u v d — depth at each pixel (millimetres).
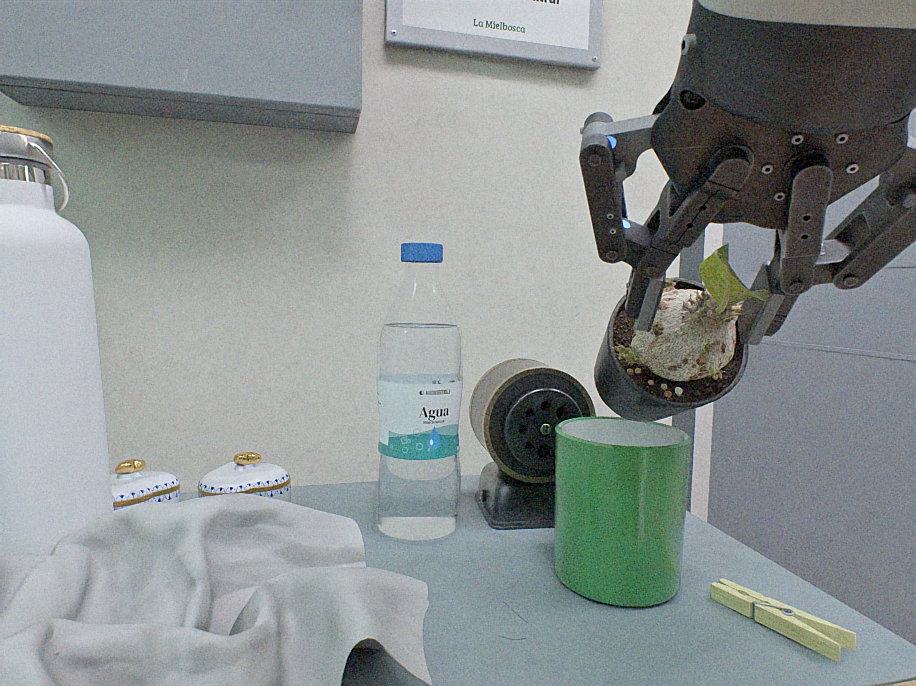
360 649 293
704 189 213
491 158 556
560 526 359
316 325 528
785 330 1554
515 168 563
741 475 1706
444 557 396
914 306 1235
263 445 525
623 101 585
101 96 432
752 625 322
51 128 466
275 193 511
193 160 493
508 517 445
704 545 423
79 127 470
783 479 1562
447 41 526
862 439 1347
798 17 119
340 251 528
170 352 500
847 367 1383
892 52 153
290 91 441
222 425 515
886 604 1295
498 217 563
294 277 520
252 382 519
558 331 587
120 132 478
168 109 460
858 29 150
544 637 307
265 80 436
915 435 1234
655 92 593
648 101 592
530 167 567
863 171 204
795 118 170
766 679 277
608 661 288
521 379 433
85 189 475
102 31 408
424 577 368
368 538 424
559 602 342
